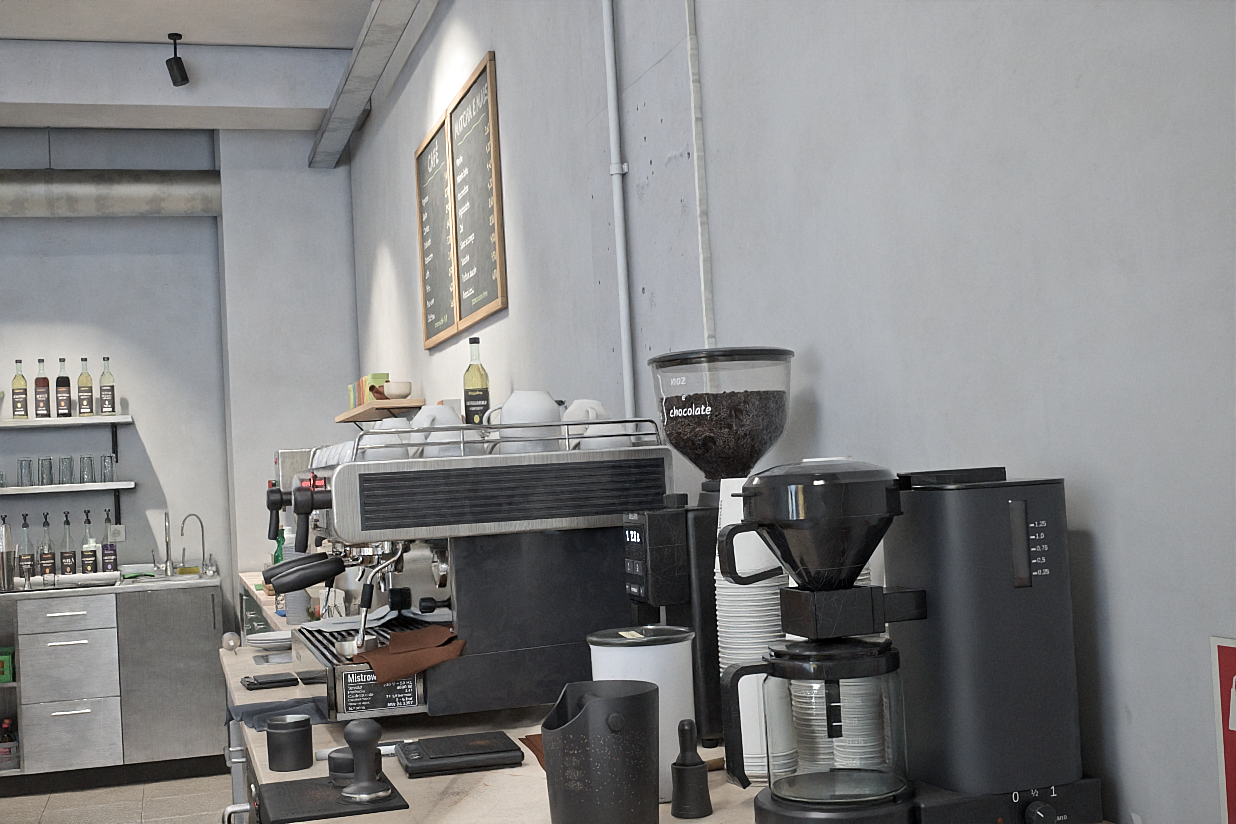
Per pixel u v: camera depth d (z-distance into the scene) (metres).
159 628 6.330
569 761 1.416
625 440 2.180
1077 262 1.428
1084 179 1.411
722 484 1.681
